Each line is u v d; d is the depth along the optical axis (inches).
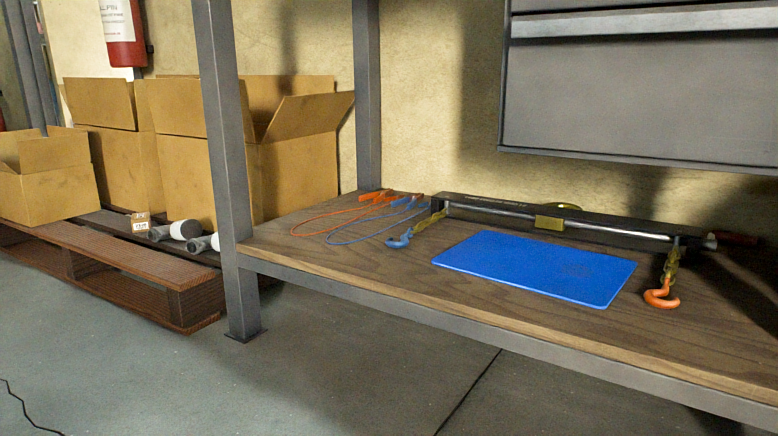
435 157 52.55
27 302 48.23
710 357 22.93
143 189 58.26
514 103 23.55
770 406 20.81
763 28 16.93
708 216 40.00
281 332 42.22
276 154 48.37
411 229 38.92
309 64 58.84
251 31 62.70
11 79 104.09
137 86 54.73
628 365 23.72
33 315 45.70
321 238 39.11
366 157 52.23
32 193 54.77
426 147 52.85
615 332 25.13
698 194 40.00
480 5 45.90
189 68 71.22
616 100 21.10
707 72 19.10
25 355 39.40
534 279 30.89
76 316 45.40
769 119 18.41
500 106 24.69
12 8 97.20
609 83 21.08
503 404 33.03
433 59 49.87
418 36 50.14
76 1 104.41
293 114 46.34
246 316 40.60
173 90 49.95
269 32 61.07
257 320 41.73
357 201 49.30
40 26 116.55
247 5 61.97
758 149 18.82
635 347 23.80
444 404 33.11
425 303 29.60
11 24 97.46
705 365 22.34
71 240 50.90
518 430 30.69
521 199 48.42
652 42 19.85
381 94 54.32
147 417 32.28
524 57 22.76
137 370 37.26
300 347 39.96
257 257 37.39
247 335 41.03
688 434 30.17
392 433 30.59
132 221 52.50
